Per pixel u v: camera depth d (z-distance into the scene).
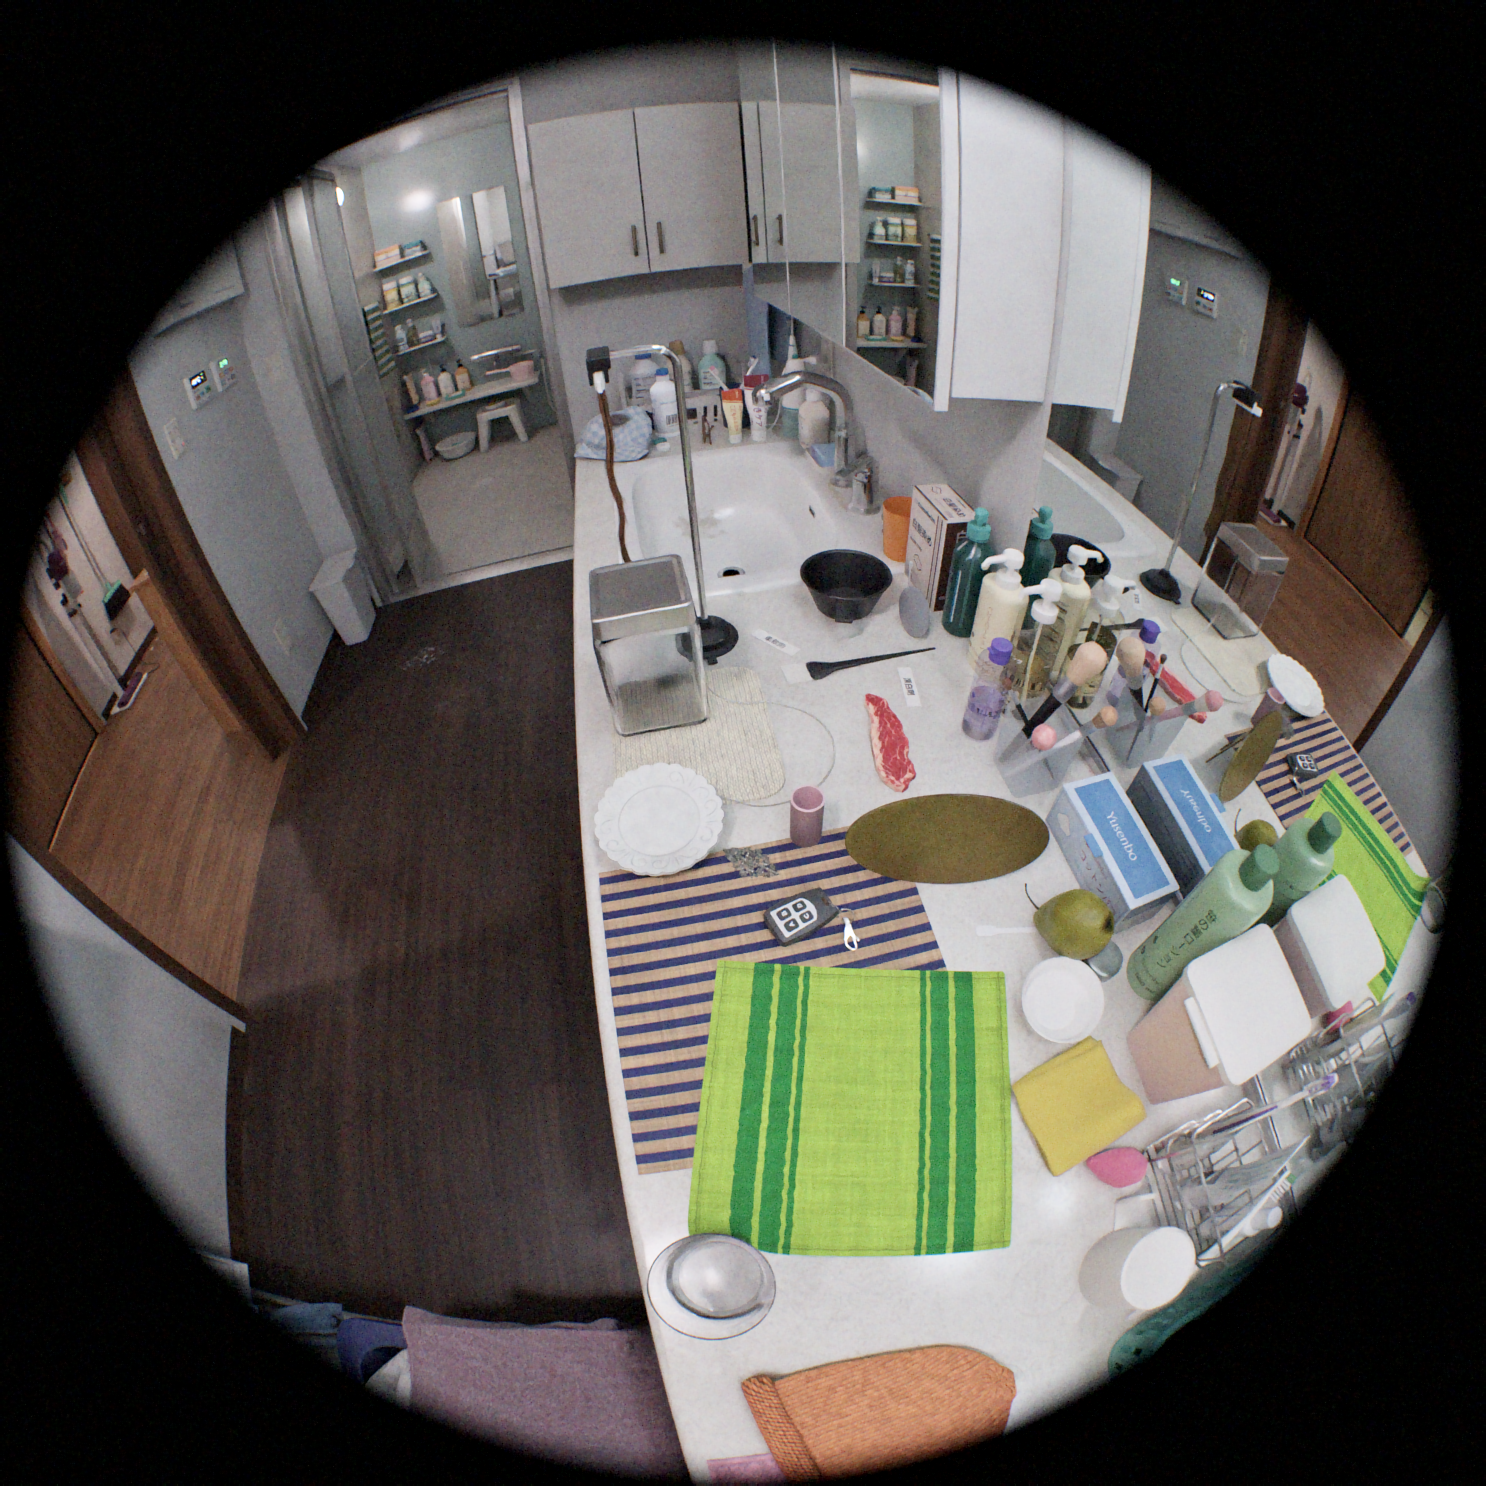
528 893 1.507
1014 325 0.515
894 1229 0.401
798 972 0.558
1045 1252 0.365
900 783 0.679
